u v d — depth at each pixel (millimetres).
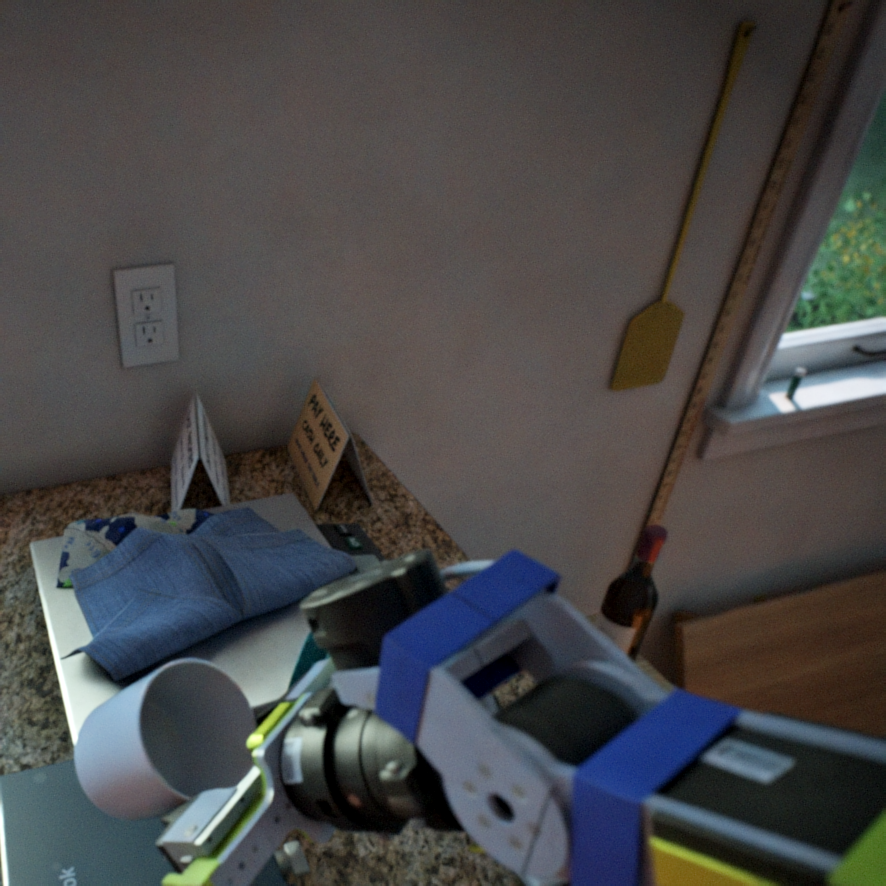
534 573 332
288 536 909
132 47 825
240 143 910
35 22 789
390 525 1001
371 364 1130
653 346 1267
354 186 978
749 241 1196
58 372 999
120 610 819
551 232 1096
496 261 1096
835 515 1684
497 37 928
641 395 1320
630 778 258
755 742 263
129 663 728
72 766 640
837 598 1708
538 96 982
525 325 1171
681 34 992
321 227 994
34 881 565
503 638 337
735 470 1502
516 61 950
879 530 1768
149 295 972
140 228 930
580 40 959
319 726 397
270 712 503
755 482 1540
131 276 954
